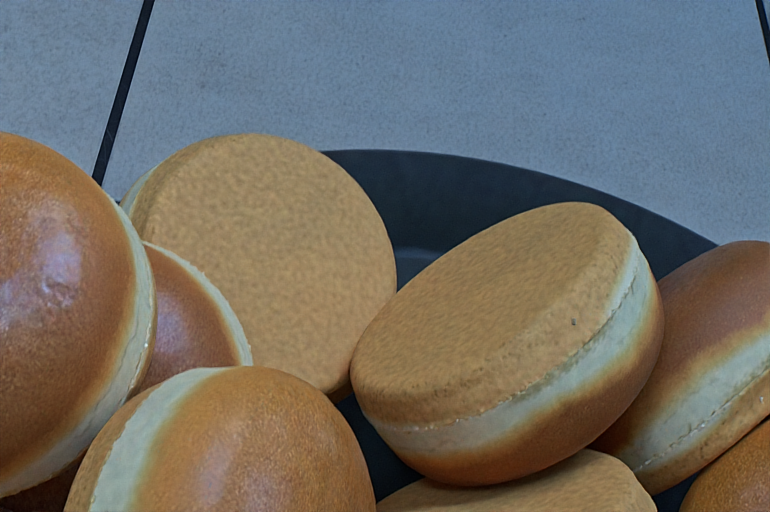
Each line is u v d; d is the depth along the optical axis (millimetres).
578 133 616
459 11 668
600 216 419
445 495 429
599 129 620
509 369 391
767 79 658
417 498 435
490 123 615
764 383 413
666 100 638
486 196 550
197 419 342
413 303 457
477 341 404
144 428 349
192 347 406
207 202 471
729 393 414
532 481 415
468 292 436
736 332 417
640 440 433
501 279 428
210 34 639
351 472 363
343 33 648
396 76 631
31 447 366
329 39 644
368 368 438
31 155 385
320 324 469
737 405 414
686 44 670
